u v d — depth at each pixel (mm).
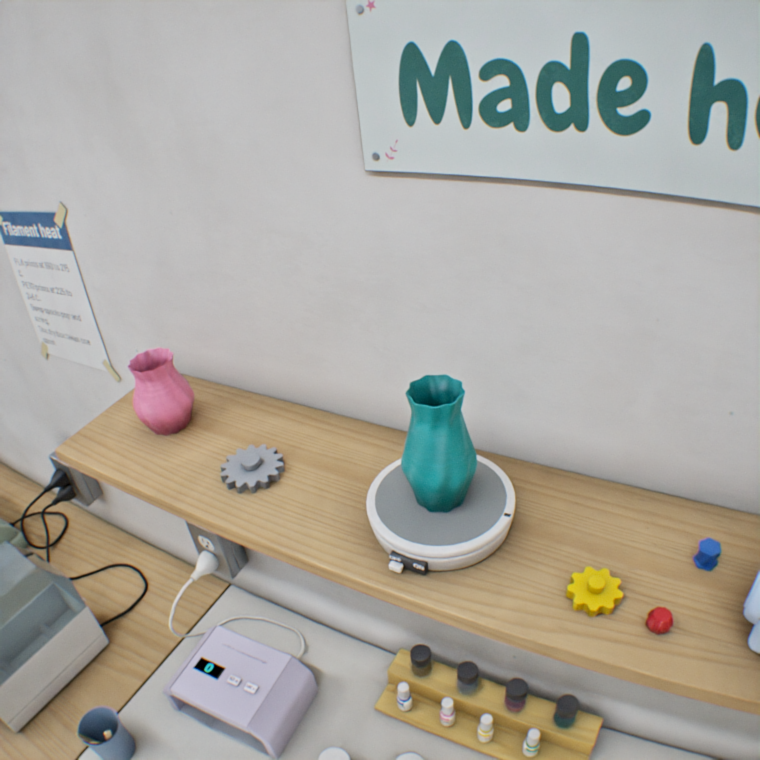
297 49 538
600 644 458
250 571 1118
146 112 667
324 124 568
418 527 551
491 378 626
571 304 540
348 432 732
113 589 1186
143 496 685
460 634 893
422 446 523
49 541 1314
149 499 681
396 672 930
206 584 1184
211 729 915
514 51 442
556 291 541
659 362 523
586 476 623
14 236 947
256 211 665
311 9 509
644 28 385
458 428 521
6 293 1065
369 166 561
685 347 503
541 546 554
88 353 1004
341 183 594
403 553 541
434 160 527
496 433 660
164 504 667
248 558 1093
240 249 706
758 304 450
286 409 785
